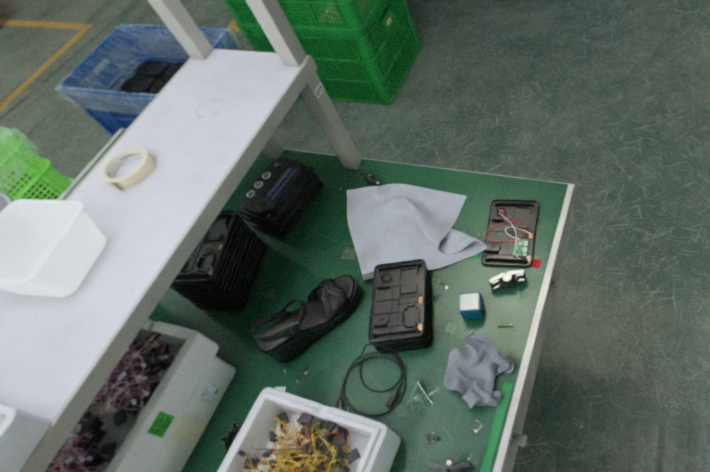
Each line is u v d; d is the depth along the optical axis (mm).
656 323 1868
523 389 1070
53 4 3963
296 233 1370
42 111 3185
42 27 3784
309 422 1002
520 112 2568
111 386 970
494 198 1337
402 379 1096
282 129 2761
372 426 957
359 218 1364
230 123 1101
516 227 1269
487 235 1270
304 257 1322
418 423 1047
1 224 910
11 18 3936
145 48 2833
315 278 1281
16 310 903
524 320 1137
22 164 1894
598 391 1765
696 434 1647
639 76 2586
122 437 1027
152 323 1092
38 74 3430
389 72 2693
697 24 2740
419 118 2652
